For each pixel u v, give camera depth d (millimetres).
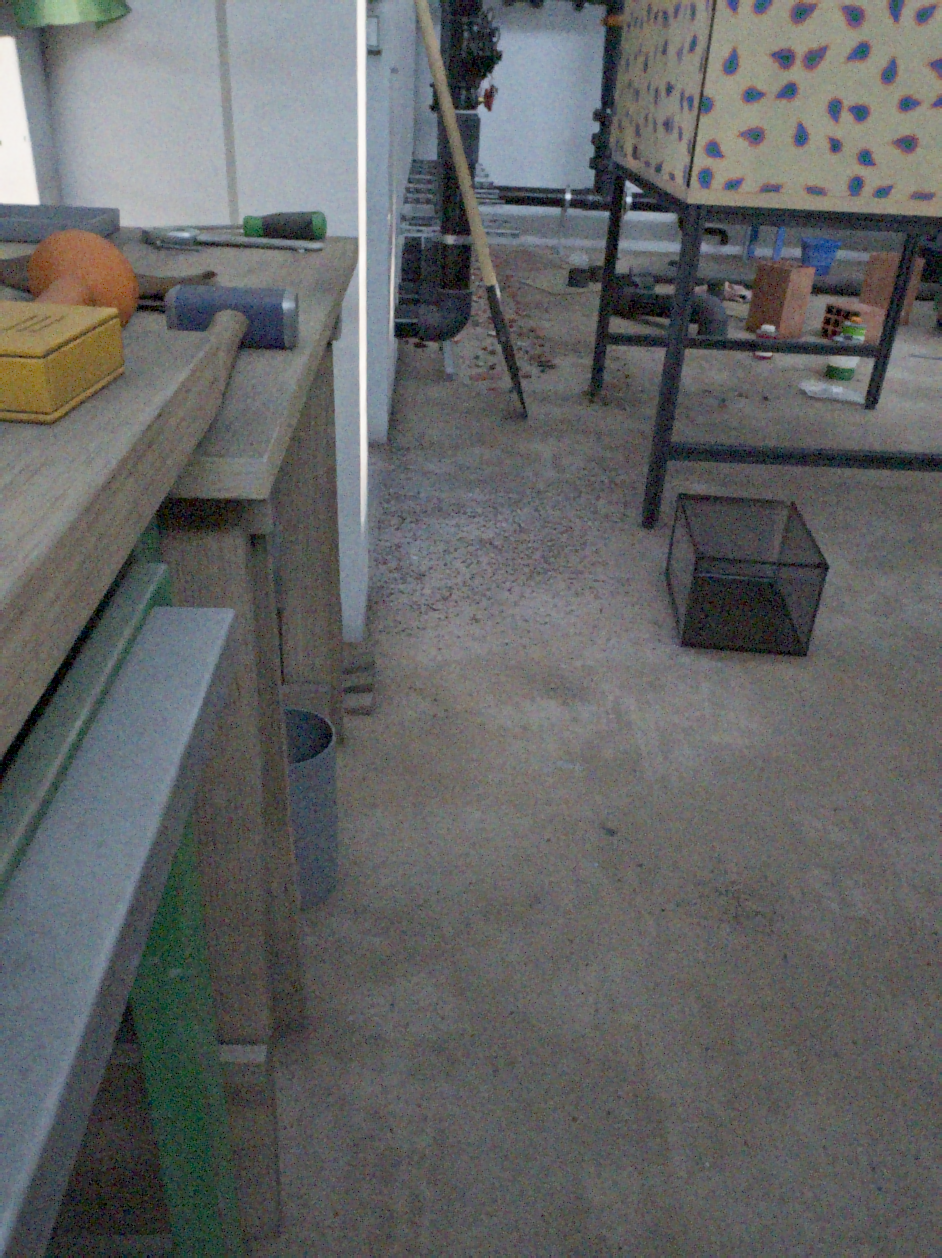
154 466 358
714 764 1618
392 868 1372
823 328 4426
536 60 5859
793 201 2067
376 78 2432
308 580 1262
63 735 317
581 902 1333
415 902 1318
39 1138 207
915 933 1314
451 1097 1071
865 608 2133
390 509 2479
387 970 1217
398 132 3255
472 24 2951
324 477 1209
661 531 2442
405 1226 950
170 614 401
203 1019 614
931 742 1703
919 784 1598
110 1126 1023
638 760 1617
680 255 2151
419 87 5909
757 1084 1104
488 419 3157
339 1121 1040
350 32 1402
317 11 1389
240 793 737
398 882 1349
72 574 276
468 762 1590
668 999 1200
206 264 1040
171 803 307
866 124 1993
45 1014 232
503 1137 1034
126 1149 1003
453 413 3194
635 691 1799
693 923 1310
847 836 1478
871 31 1907
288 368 706
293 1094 1065
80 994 238
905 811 1536
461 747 1624
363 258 1647
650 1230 958
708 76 1943
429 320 3360
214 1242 716
